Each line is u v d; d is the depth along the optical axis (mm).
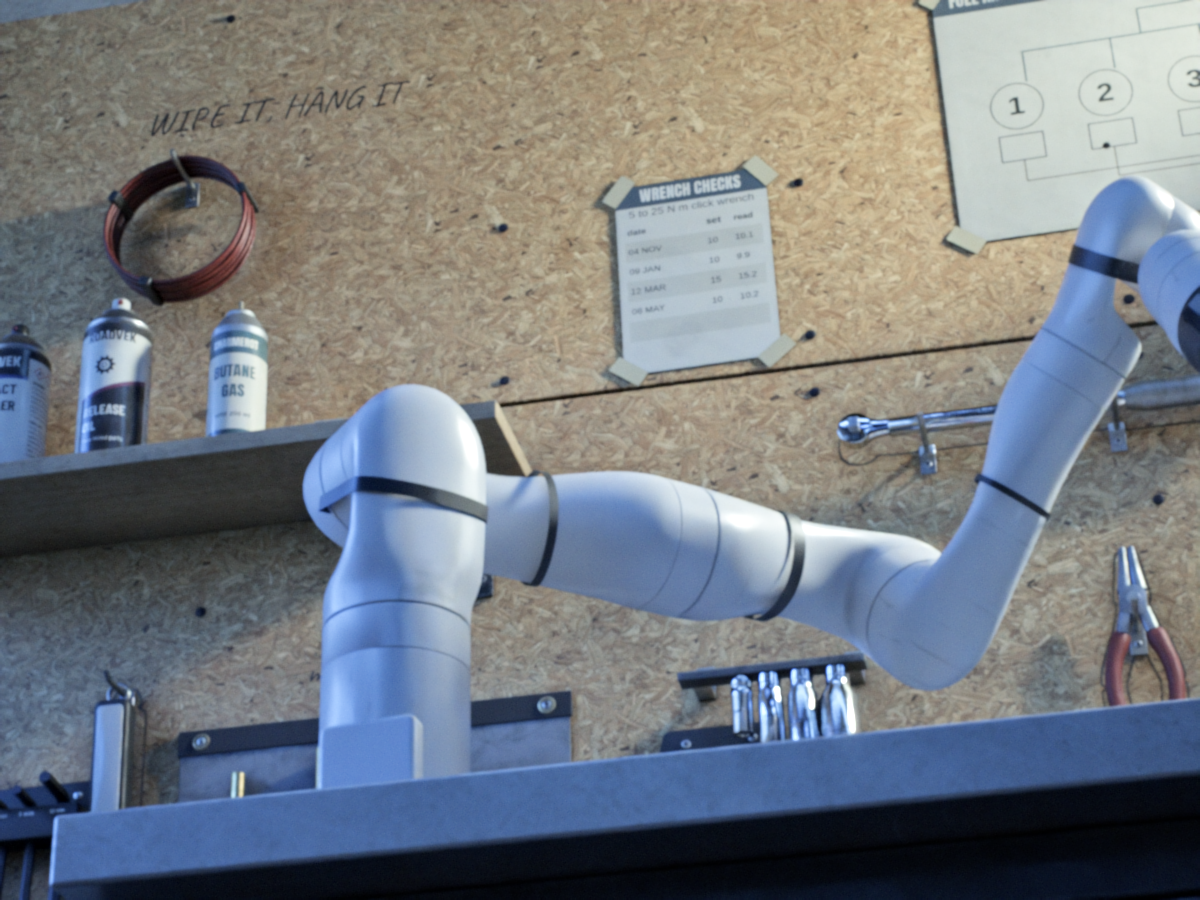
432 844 1275
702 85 2505
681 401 2344
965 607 1785
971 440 2267
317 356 2446
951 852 1279
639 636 2242
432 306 2447
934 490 2251
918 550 1826
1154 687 2127
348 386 2424
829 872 1287
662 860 1299
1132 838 1264
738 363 2351
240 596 2341
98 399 2324
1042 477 1788
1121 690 2101
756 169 2444
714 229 2422
